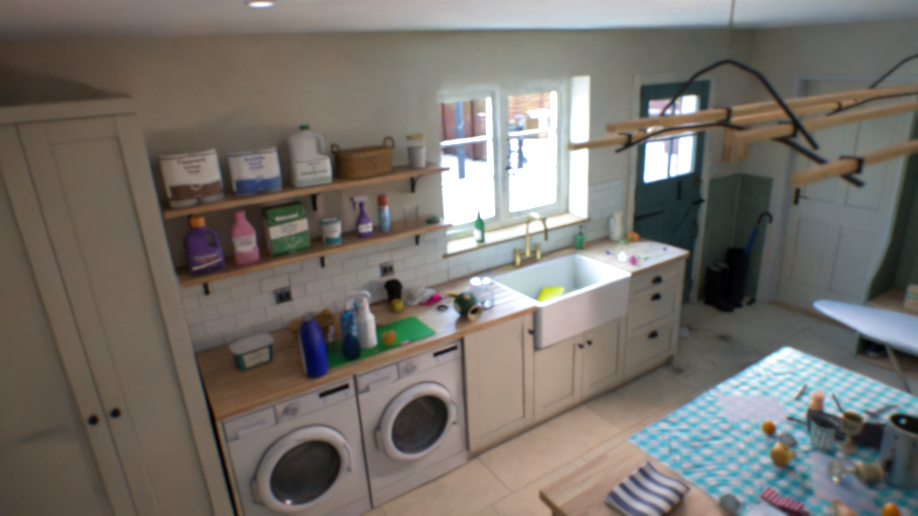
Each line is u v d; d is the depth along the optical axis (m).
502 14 2.170
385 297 3.206
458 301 2.885
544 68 3.427
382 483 2.822
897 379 3.700
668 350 3.935
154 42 2.274
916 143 1.071
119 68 2.230
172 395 2.108
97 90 2.208
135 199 1.865
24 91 2.080
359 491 2.753
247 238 2.506
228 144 2.537
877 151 1.002
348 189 2.919
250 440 2.356
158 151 2.386
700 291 5.037
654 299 3.646
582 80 3.709
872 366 3.870
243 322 2.780
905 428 1.682
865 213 4.205
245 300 2.758
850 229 4.334
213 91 2.445
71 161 1.744
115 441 2.026
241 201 2.399
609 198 4.047
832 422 1.819
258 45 2.498
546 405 3.354
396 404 2.693
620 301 3.425
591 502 1.660
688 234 4.742
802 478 1.701
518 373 3.144
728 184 4.860
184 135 2.426
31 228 1.723
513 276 3.542
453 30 3.016
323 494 2.588
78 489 2.003
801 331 4.420
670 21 3.090
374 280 3.137
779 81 4.441
